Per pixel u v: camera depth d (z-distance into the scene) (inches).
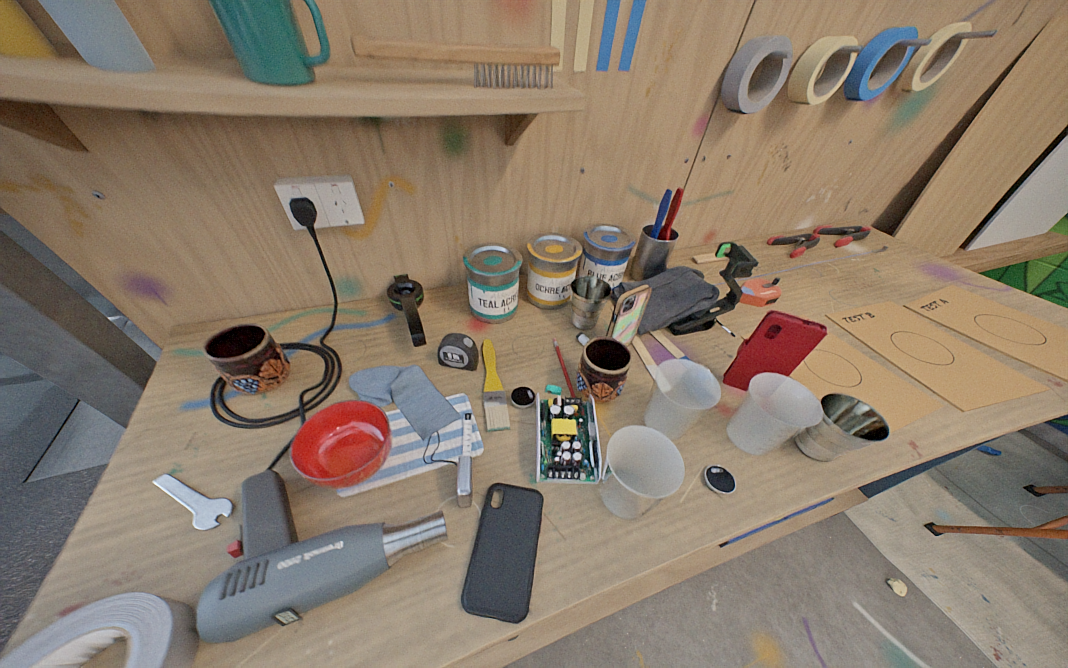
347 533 16.67
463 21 22.13
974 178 47.75
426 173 27.05
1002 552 56.39
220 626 14.60
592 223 35.24
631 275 36.72
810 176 41.16
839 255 42.10
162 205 23.54
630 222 36.77
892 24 32.34
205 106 16.58
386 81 20.30
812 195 43.46
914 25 33.18
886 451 24.53
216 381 24.87
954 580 53.17
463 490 18.87
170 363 26.02
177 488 20.13
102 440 59.68
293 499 20.12
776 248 42.59
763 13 27.84
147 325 28.20
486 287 28.05
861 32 31.75
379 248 29.77
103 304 80.22
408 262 31.49
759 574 51.38
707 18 26.66
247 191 24.31
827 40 29.85
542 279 30.39
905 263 41.41
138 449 21.70
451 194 28.72
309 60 17.77
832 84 31.62
